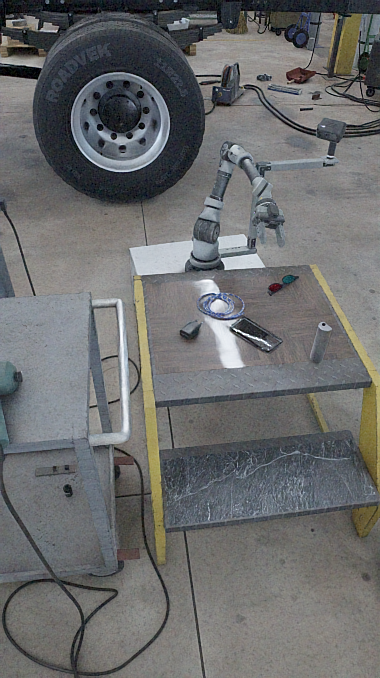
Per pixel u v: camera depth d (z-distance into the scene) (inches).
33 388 37.31
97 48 98.38
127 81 113.71
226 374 54.80
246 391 52.99
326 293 66.30
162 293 65.49
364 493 54.77
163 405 52.33
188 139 114.41
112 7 119.24
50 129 108.39
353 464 57.60
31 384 37.61
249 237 79.15
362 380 54.50
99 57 99.63
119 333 43.36
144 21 109.38
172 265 82.58
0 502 56.77
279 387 53.51
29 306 44.63
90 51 98.58
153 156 117.74
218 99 185.88
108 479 59.42
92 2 117.87
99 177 118.20
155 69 102.82
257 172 64.70
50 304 44.89
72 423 34.95
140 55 100.37
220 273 69.25
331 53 214.29
